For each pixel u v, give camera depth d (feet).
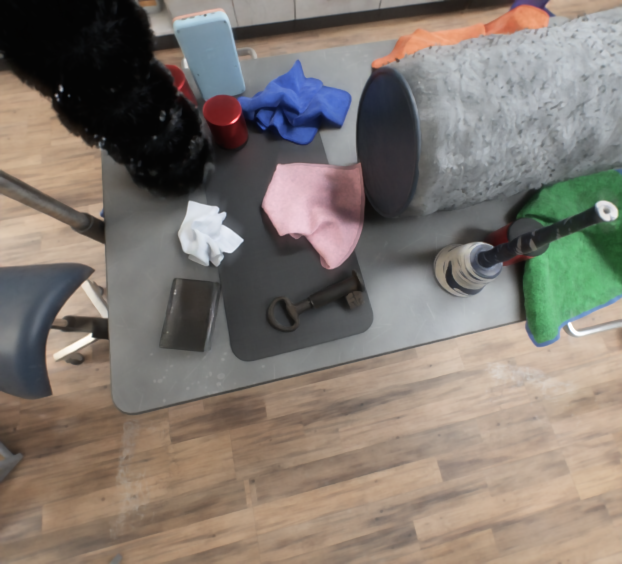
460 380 3.551
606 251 1.329
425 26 5.106
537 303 1.201
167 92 0.933
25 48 0.680
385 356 3.596
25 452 3.197
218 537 3.052
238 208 1.339
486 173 0.916
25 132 4.269
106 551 2.989
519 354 3.657
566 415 3.485
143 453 3.232
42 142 4.234
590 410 3.509
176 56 4.741
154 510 3.096
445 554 3.079
